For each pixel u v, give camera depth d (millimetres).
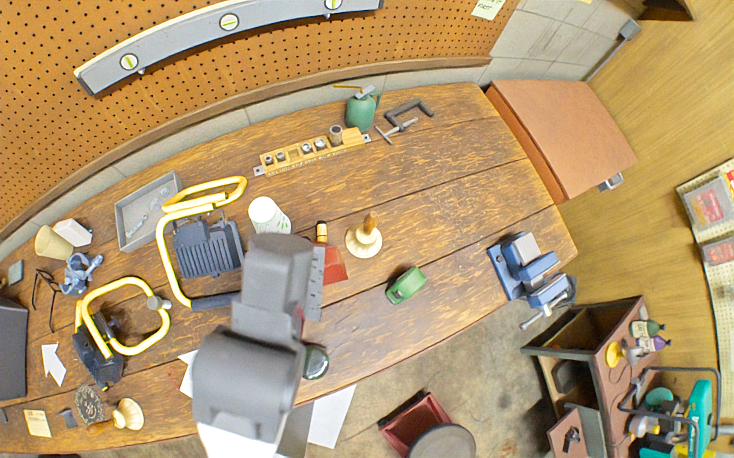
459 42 603
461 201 662
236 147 624
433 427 941
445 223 638
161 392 436
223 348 164
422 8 465
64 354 396
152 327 474
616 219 1118
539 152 740
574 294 1274
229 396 147
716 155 475
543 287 531
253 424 166
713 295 580
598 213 1229
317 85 623
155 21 268
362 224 550
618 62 759
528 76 882
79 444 327
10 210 319
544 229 679
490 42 627
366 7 406
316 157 620
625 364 889
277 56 473
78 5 152
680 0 262
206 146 614
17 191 306
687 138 590
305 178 622
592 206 1257
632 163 836
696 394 491
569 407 1063
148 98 397
